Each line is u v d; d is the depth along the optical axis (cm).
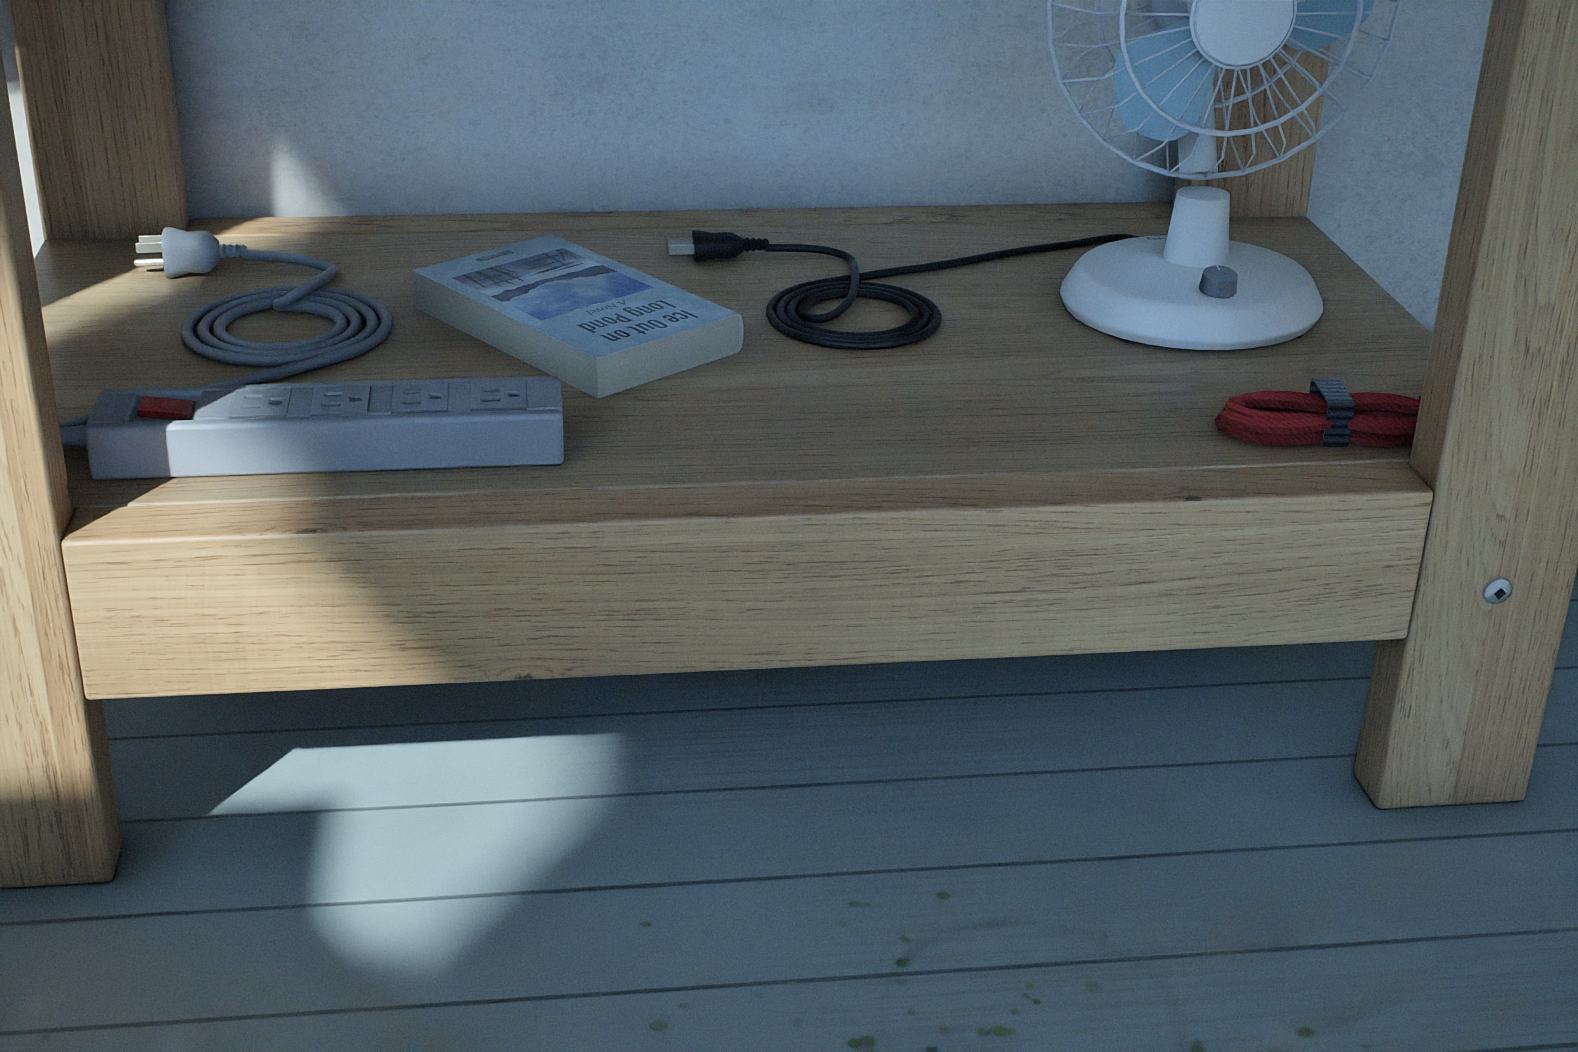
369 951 101.4
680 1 136.4
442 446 103.7
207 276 128.0
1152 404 114.1
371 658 101.5
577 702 122.3
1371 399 111.7
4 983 98.6
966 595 104.3
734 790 114.6
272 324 121.2
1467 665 110.5
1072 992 100.0
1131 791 115.5
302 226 136.7
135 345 117.8
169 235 126.2
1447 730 112.3
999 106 142.6
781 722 120.9
